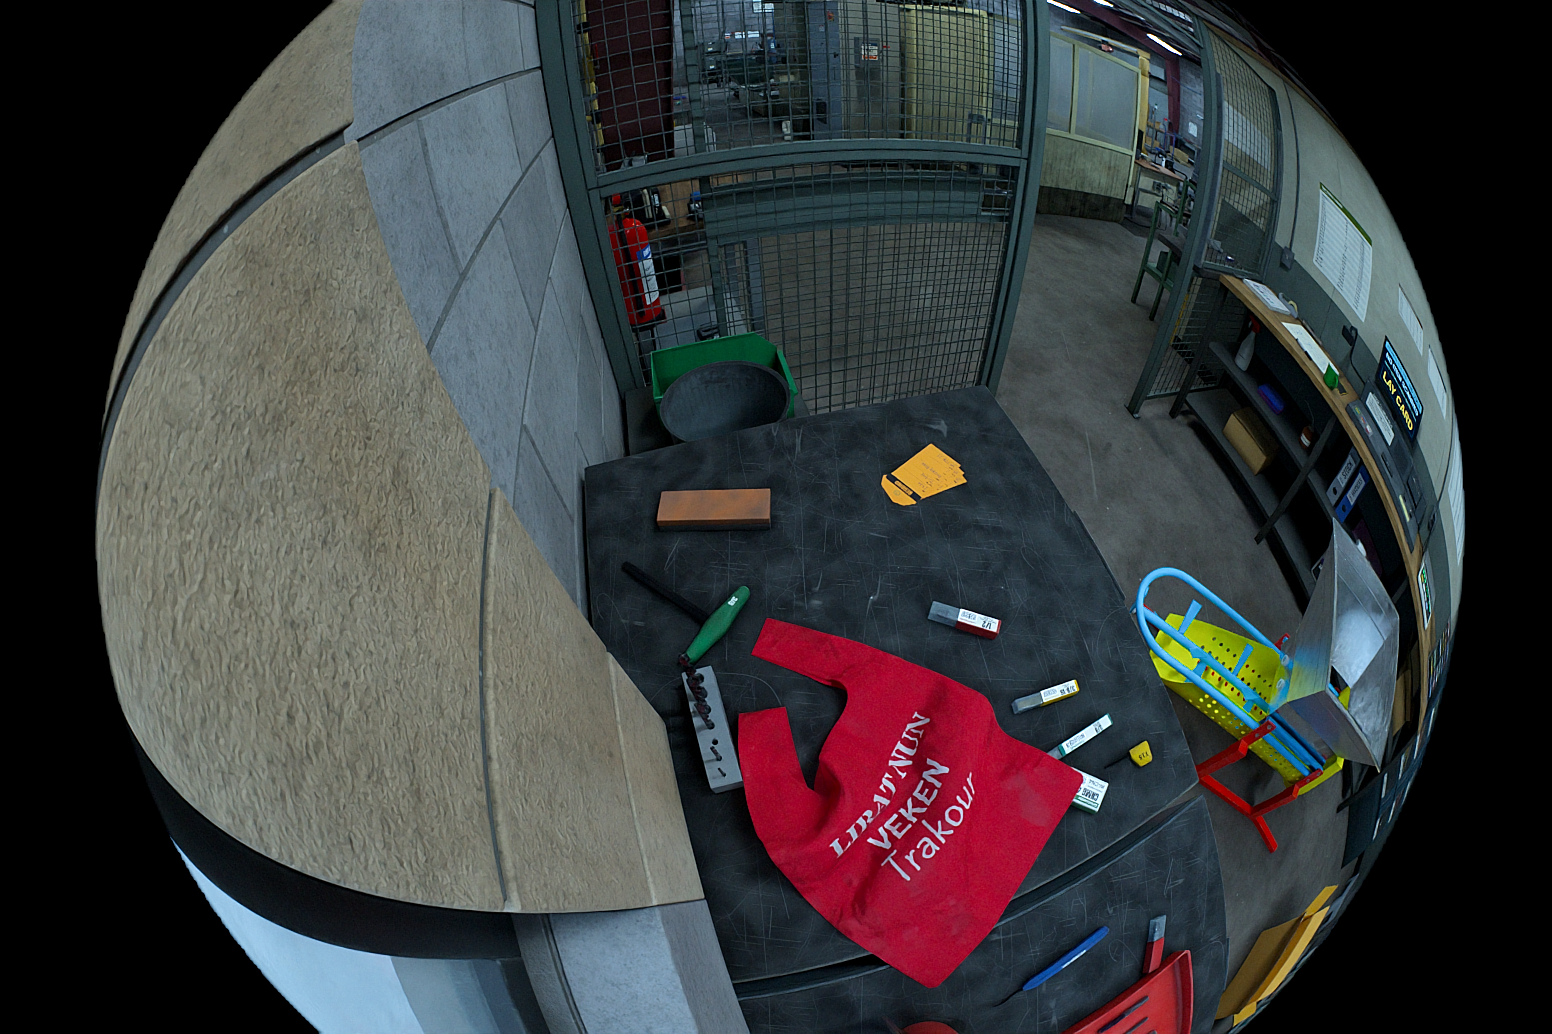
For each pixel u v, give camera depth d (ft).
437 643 0.532
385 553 0.460
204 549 0.173
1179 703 4.788
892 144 3.768
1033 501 2.507
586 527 2.555
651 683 2.070
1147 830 1.612
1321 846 2.465
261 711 0.204
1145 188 12.886
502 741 0.623
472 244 1.500
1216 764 3.769
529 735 0.720
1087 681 1.946
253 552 0.240
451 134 1.185
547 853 0.616
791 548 2.418
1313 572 4.901
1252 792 3.800
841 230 11.547
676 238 5.929
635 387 5.206
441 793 0.428
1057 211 12.876
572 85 2.738
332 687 0.312
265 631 0.238
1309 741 2.682
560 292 3.013
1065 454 7.094
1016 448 2.719
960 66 9.902
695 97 3.312
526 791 0.637
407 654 0.458
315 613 0.315
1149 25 16.236
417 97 0.844
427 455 0.599
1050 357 8.456
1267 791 3.710
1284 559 5.692
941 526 2.448
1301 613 5.082
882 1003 1.260
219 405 0.194
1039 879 1.490
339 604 0.356
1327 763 2.417
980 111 10.173
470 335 1.473
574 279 3.572
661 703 2.020
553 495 2.215
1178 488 6.645
